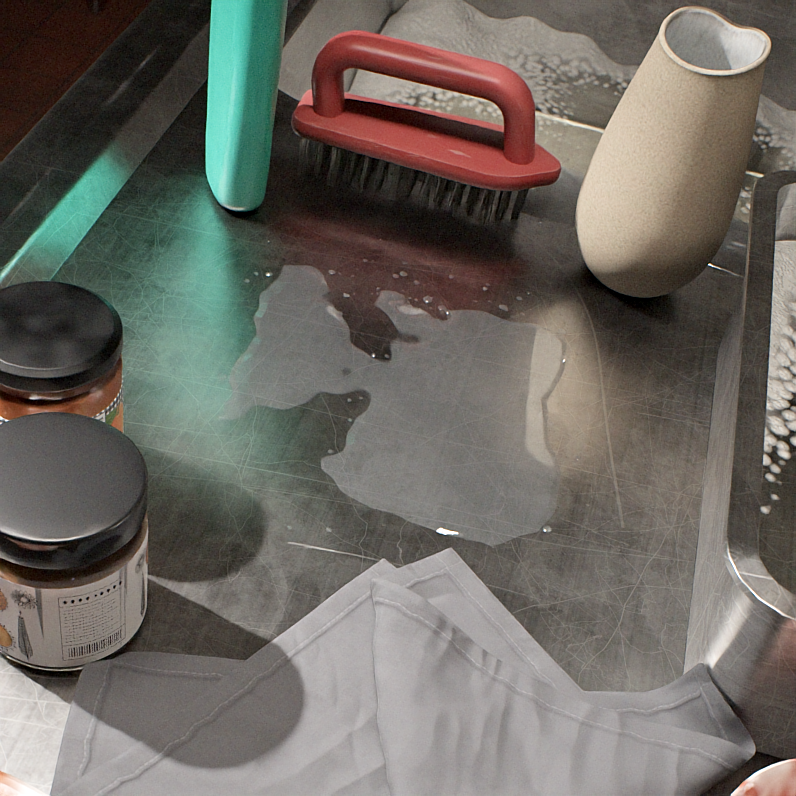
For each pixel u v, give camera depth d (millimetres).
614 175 639
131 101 732
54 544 434
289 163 745
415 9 1150
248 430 597
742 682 477
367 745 491
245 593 535
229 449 587
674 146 611
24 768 470
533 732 501
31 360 490
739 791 429
